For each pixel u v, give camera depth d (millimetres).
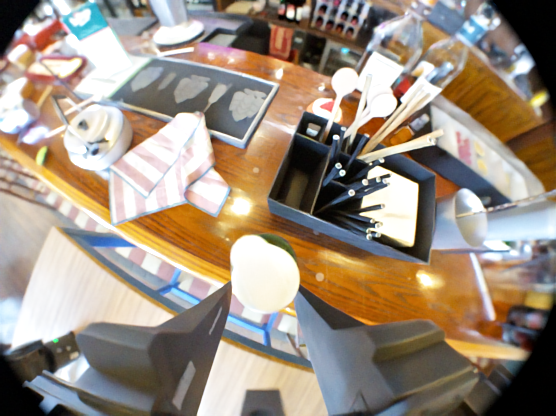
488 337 247
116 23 533
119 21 536
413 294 272
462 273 287
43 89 355
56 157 297
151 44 409
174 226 279
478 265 289
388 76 270
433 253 295
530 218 173
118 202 281
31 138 306
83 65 381
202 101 340
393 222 219
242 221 289
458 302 269
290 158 287
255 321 1141
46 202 1224
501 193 271
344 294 268
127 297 249
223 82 353
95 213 274
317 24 1074
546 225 145
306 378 234
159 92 340
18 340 189
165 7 312
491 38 722
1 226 1097
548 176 929
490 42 750
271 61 399
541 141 1016
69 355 183
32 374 105
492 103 865
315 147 236
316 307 75
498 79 698
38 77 364
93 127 243
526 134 1208
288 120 349
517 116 792
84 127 239
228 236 281
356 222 192
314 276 273
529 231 175
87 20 214
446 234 193
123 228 271
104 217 273
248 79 362
